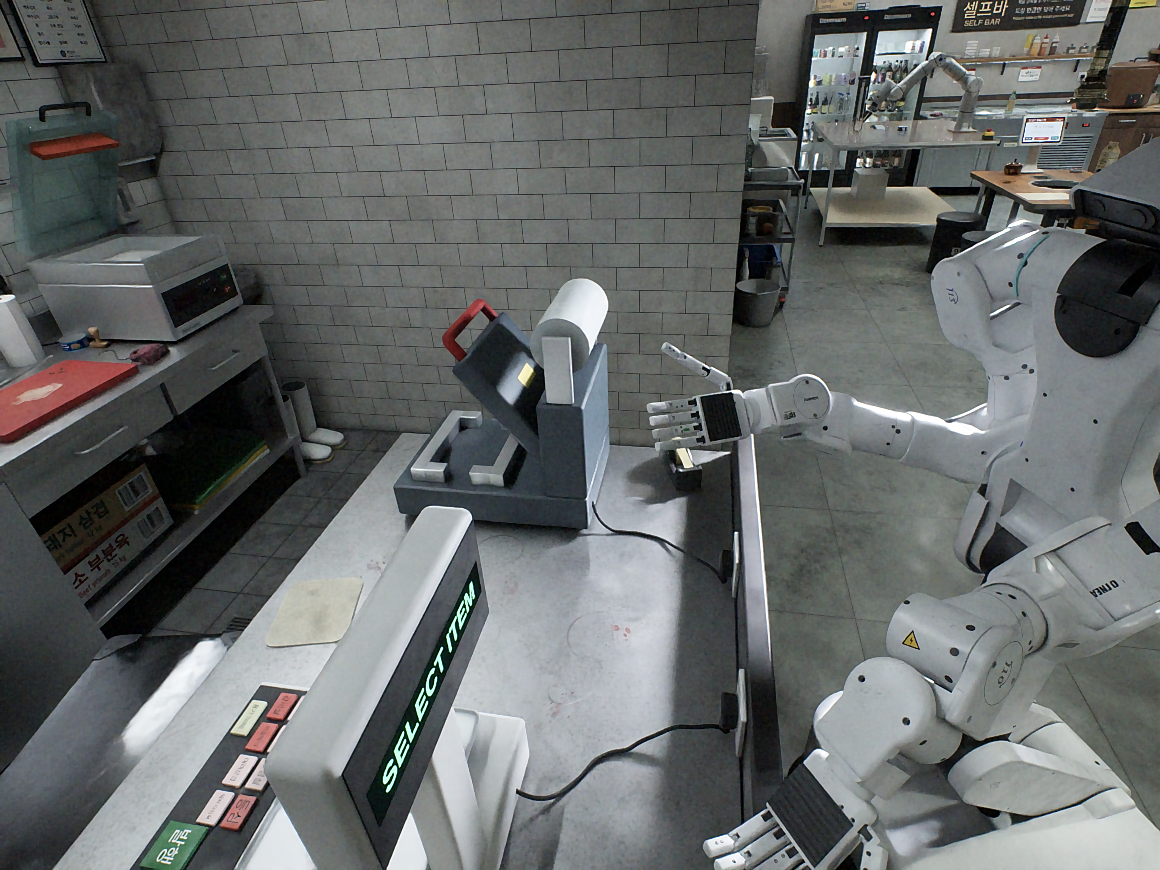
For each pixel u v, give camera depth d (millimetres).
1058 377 810
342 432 3392
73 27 2436
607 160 2465
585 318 1135
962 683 574
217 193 2839
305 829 403
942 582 2271
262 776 780
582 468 1205
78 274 2204
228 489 2591
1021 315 934
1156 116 6822
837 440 1011
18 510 1692
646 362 2891
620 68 2293
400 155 2601
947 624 608
